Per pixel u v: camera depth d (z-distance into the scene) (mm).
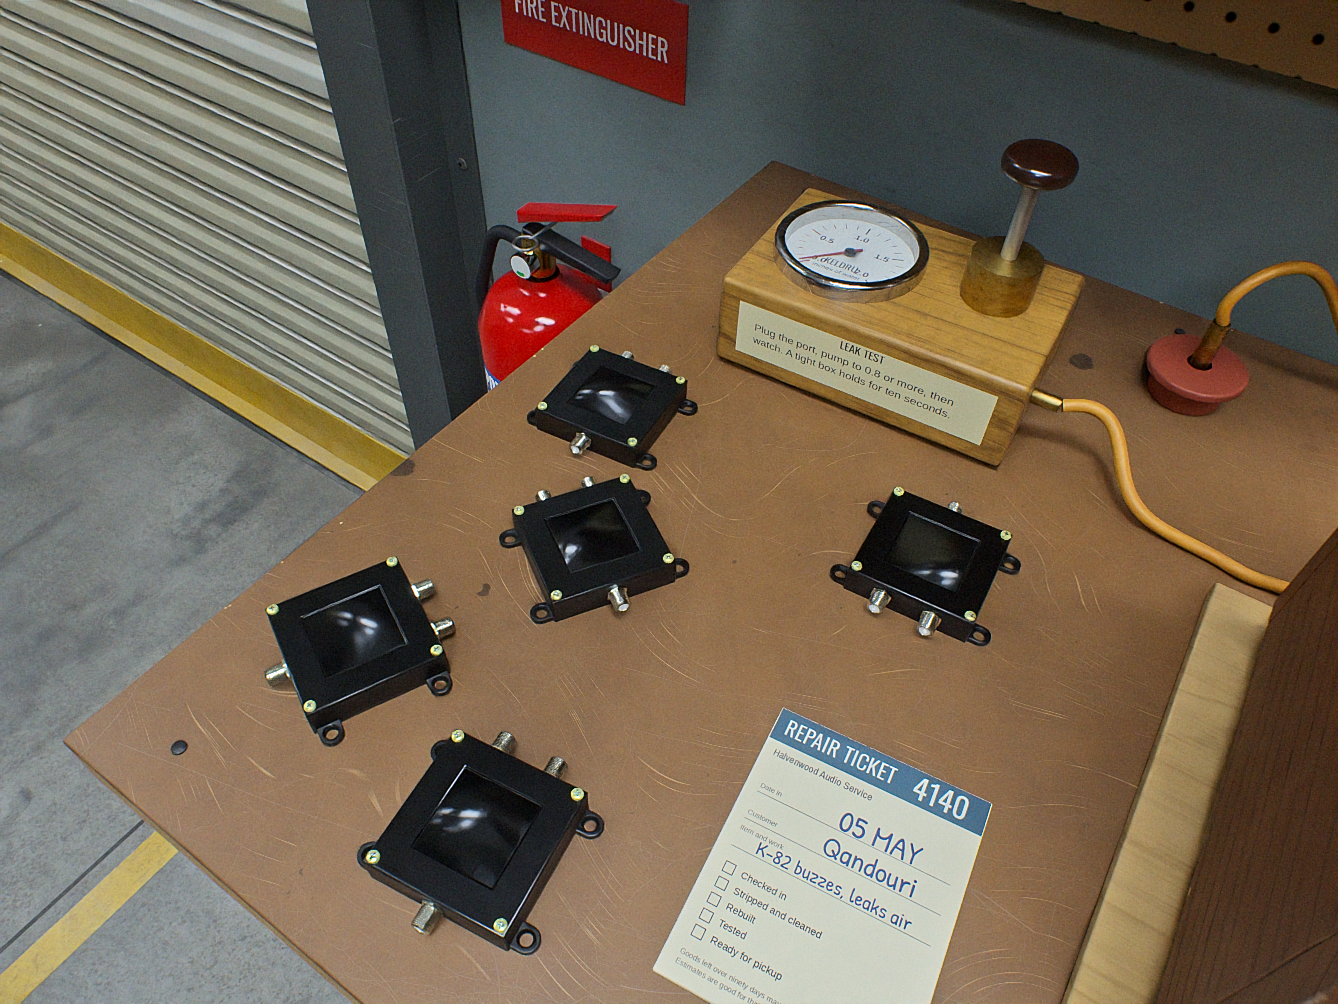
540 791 439
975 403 576
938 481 598
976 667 510
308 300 1453
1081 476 605
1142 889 424
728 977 404
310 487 1722
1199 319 714
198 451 1772
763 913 422
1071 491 596
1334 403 657
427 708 485
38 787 1343
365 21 972
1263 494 599
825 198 678
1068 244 777
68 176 1671
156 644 1500
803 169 876
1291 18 581
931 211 829
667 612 528
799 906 424
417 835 424
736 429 623
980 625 524
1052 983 409
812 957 411
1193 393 621
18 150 1725
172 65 1274
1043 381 663
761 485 591
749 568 549
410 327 1287
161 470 1738
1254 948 311
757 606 532
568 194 1069
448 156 1136
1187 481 604
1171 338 656
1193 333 703
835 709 492
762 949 412
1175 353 645
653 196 999
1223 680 496
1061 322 594
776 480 595
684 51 868
